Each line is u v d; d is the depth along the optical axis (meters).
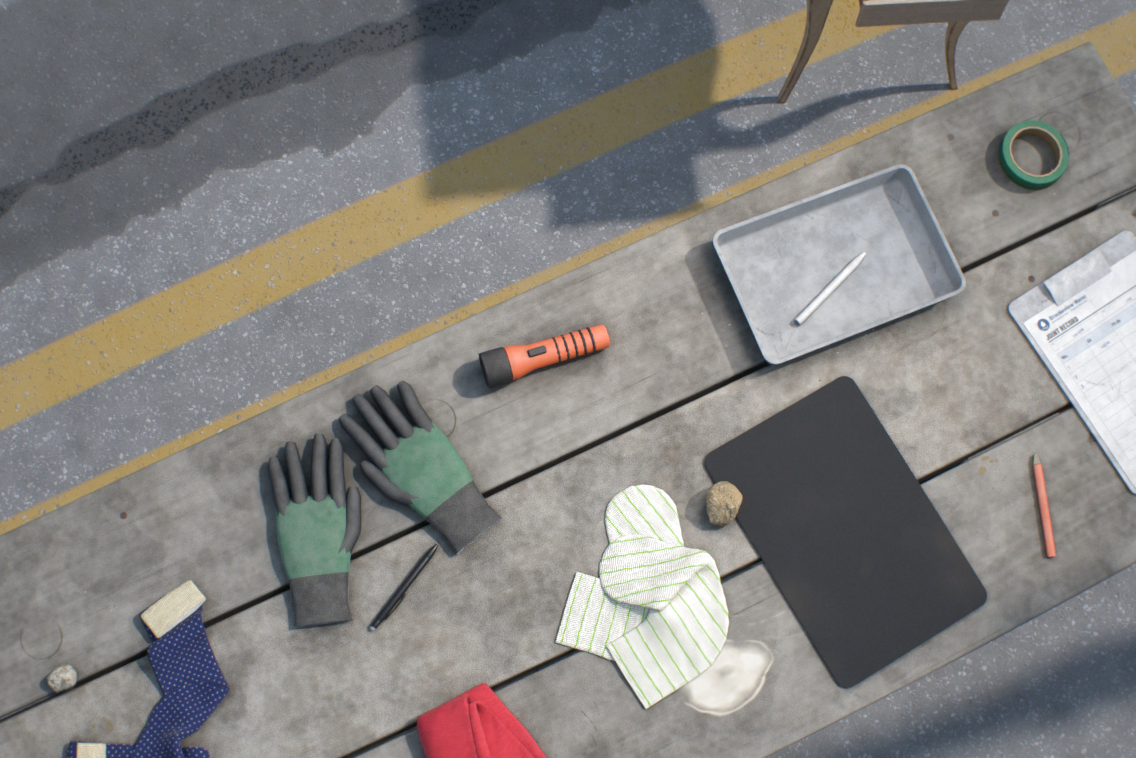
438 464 2.126
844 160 2.268
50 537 2.129
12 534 2.129
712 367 2.189
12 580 2.113
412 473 2.123
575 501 2.143
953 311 2.211
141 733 2.063
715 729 2.066
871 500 2.139
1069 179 2.262
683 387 2.182
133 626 2.098
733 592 2.112
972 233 2.240
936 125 2.283
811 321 2.202
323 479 2.125
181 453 2.159
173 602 2.089
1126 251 2.230
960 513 2.138
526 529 2.134
